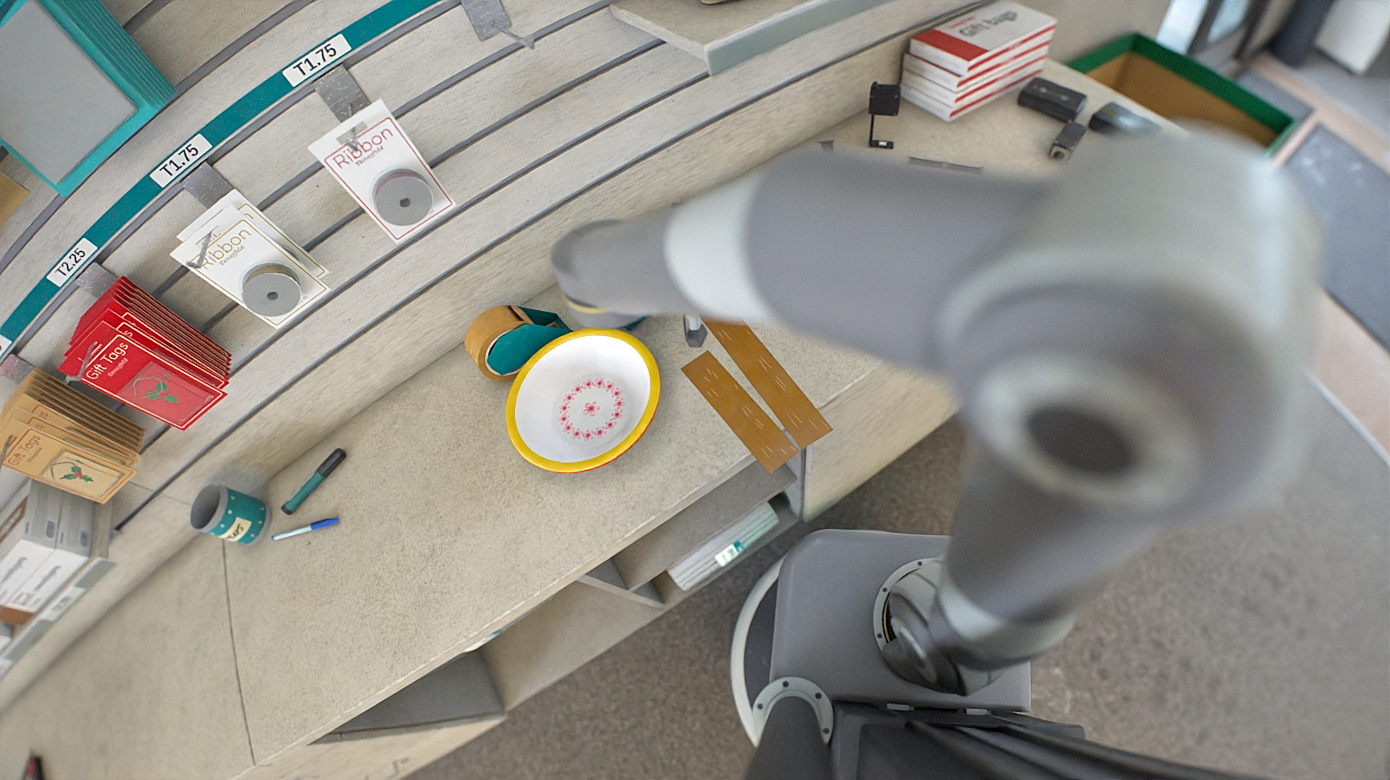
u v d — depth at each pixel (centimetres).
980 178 14.5
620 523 60.6
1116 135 12.5
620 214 79.0
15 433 35.7
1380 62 181.0
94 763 56.9
